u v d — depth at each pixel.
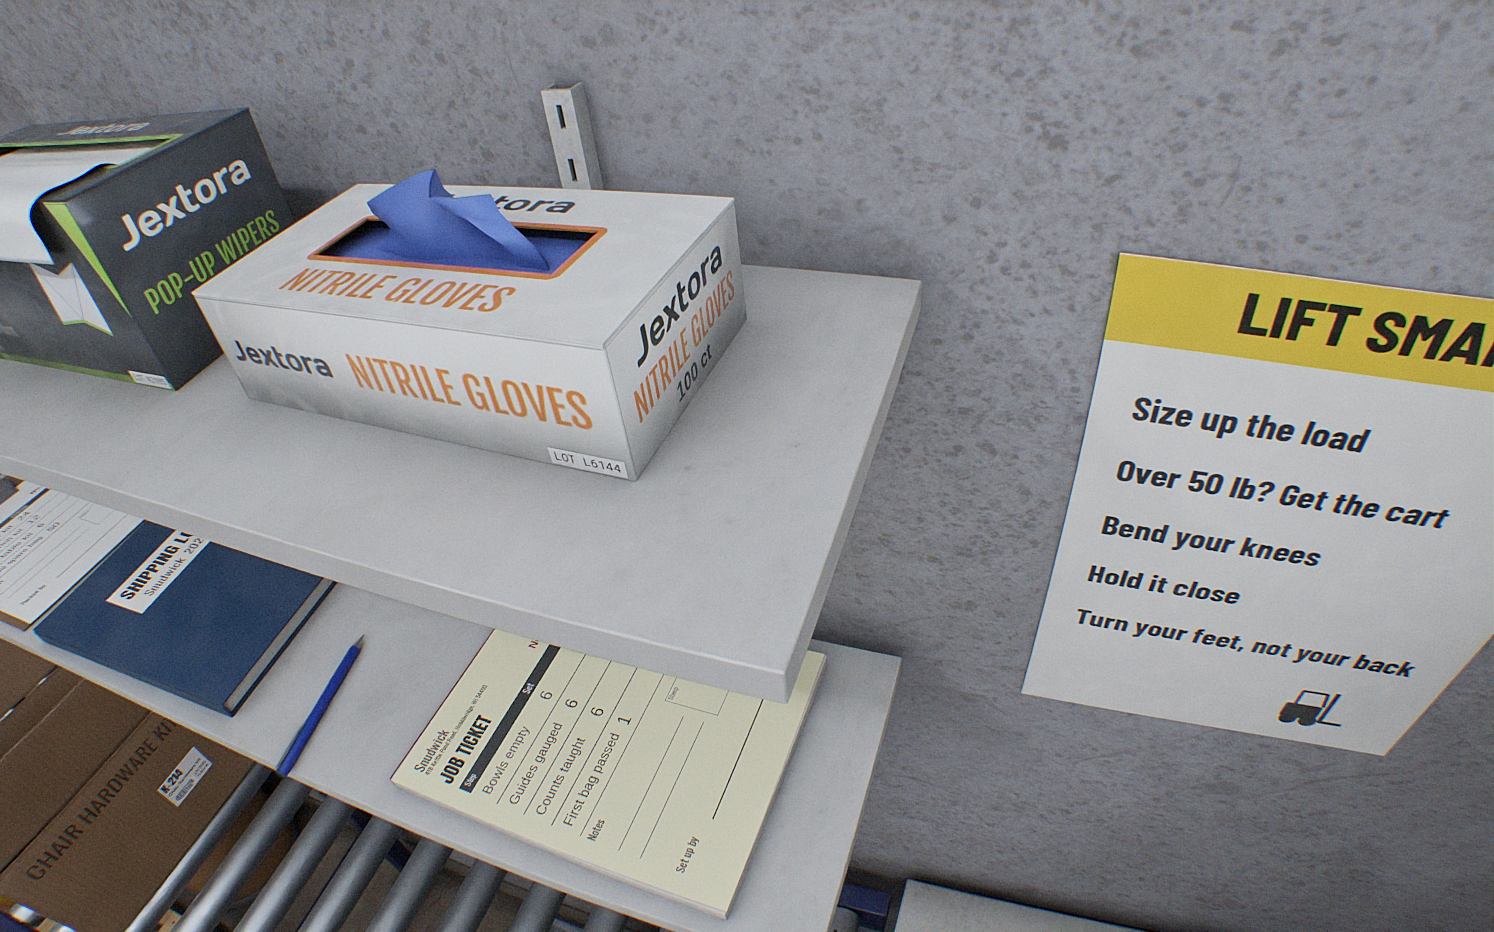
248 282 0.361
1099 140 0.363
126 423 0.400
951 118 0.381
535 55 0.430
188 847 1.069
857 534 0.593
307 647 0.702
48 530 0.857
